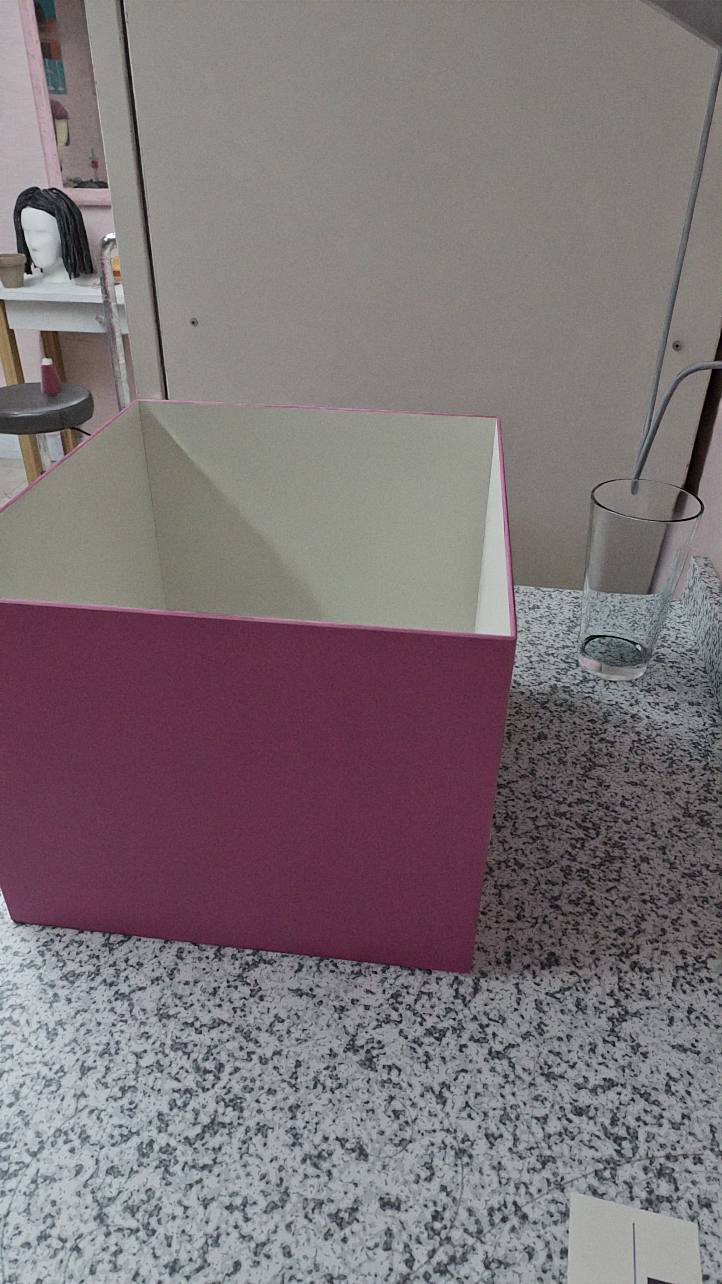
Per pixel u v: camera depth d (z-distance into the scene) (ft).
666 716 2.196
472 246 2.562
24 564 1.543
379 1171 1.230
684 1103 1.321
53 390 8.022
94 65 2.456
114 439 1.910
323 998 1.475
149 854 1.441
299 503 2.135
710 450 2.778
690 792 1.945
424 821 1.316
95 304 8.822
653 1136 1.277
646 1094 1.333
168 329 2.852
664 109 2.294
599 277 2.553
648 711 2.213
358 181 2.512
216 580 2.294
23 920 1.594
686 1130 1.285
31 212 8.723
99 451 1.834
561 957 1.554
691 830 1.840
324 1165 1.236
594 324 2.630
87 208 9.489
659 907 1.657
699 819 1.869
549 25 2.231
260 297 2.745
